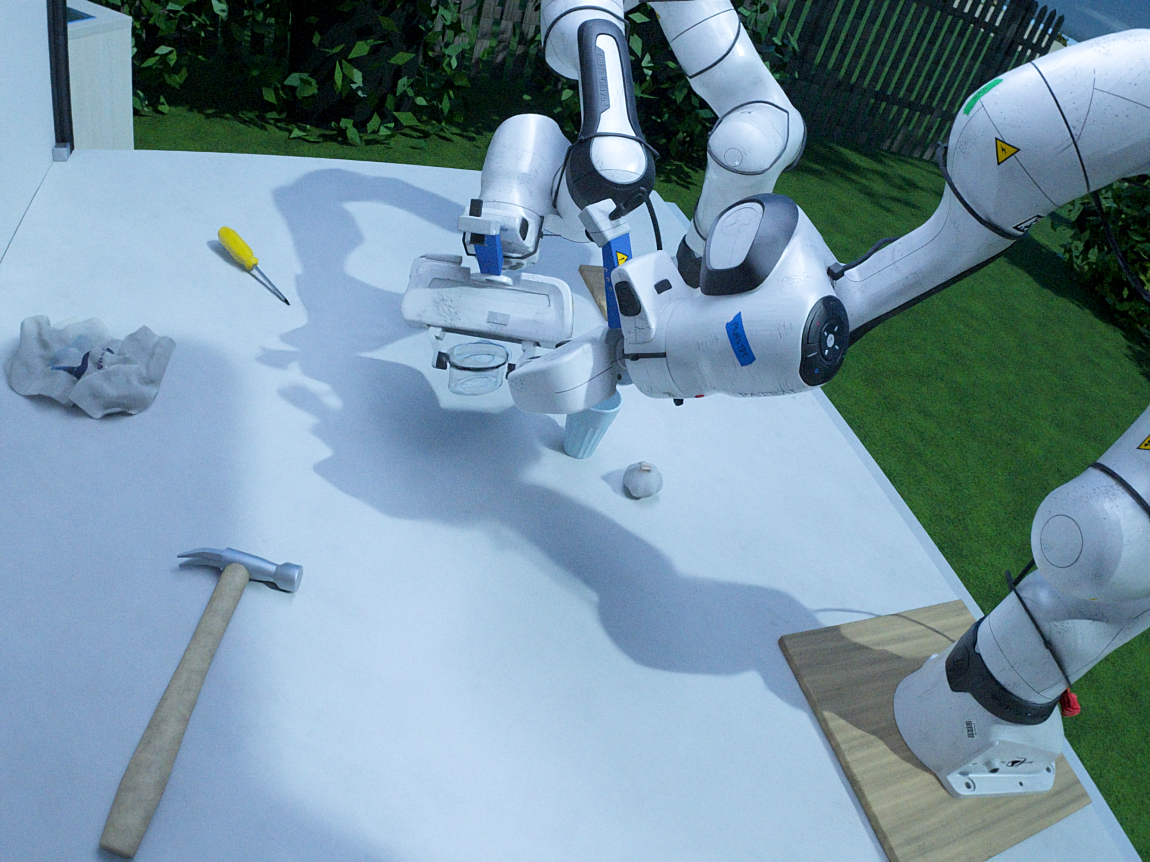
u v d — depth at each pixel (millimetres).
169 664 652
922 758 764
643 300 644
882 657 866
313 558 786
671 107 3707
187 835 546
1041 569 588
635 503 976
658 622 844
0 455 756
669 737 738
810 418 1227
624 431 1078
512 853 614
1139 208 4357
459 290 873
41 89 1117
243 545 772
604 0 904
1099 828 757
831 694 808
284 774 611
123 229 1132
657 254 672
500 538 876
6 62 929
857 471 1154
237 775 597
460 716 699
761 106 1092
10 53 940
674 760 720
